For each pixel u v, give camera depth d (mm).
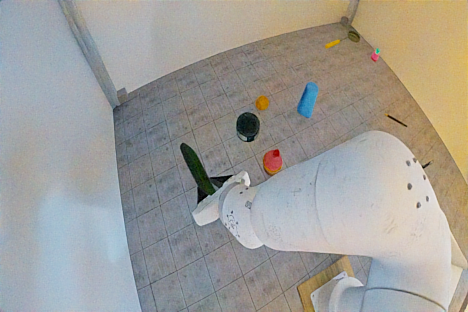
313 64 857
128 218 566
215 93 769
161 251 531
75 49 475
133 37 632
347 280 420
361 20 967
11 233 161
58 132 327
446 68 595
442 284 97
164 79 807
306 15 923
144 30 636
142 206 583
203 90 776
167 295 484
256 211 232
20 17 228
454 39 518
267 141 680
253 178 624
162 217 571
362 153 116
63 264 246
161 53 737
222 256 530
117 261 438
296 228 173
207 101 752
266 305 478
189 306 475
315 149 669
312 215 152
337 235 132
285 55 876
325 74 832
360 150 118
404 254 107
